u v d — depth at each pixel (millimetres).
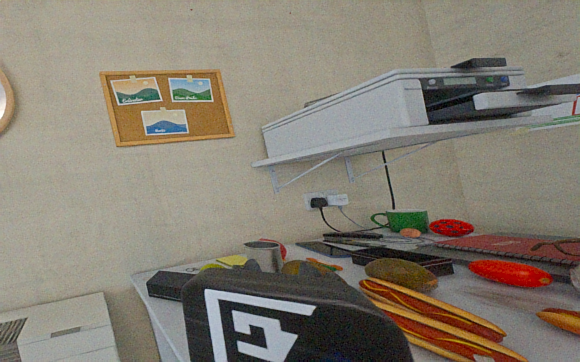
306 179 728
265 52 713
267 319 60
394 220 662
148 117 625
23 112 574
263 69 710
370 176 777
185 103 647
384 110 411
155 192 632
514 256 398
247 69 699
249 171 690
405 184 806
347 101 461
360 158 771
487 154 791
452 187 849
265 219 695
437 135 444
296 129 576
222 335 67
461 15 777
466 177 845
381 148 597
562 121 659
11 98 544
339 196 700
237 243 675
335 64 763
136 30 636
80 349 423
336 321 52
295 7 739
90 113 605
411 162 814
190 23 668
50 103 587
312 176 732
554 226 706
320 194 721
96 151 605
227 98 683
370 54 793
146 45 640
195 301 73
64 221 584
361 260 468
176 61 656
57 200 583
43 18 590
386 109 408
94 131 606
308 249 616
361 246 584
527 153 721
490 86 429
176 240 640
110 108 601
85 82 605
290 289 60
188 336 73
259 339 61
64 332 408
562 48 637
